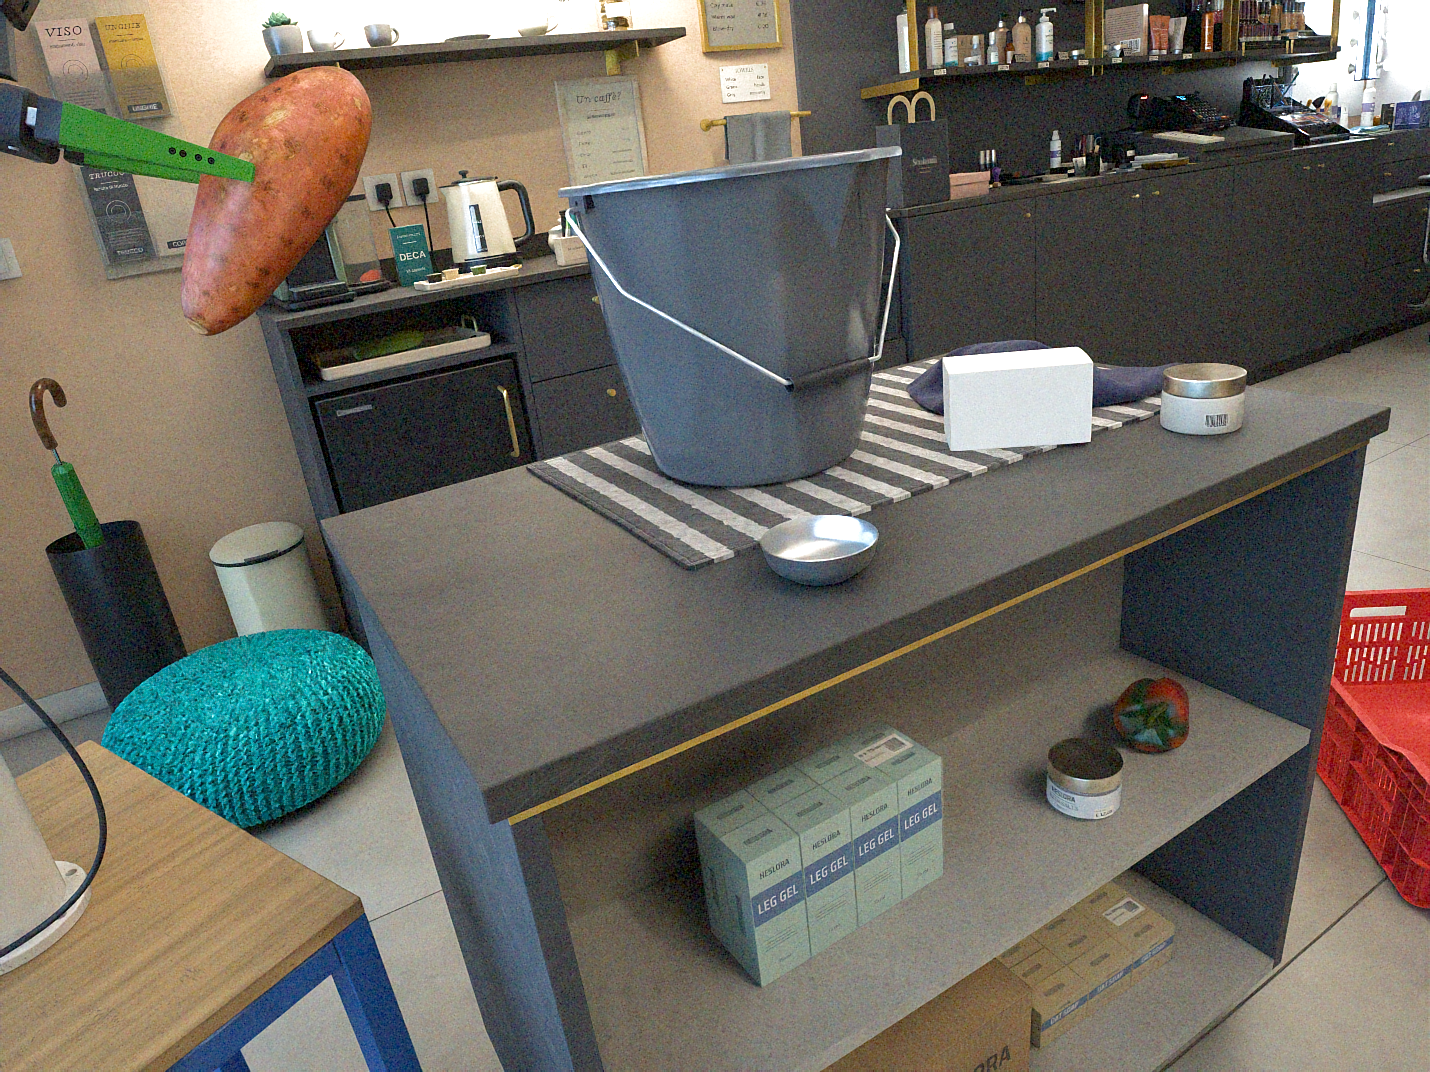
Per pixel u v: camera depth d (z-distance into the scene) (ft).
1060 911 2.725
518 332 6.962
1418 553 7.358
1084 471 2.624
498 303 7.061
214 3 6.697
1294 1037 3.682
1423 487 8.538
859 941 2.657
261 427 7.676
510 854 1.759
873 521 2.468
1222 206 10.715
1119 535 2.274
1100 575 3.737
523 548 2.593
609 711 1.755
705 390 2.605
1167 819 2.951
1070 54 10.489
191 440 7.435
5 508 6.901
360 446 6.617
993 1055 2.950
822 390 2.642
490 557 2.560
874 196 2.528
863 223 2.514
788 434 2.672
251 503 7.796
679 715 1.739
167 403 7.275
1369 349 13.248
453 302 8.146
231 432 7.570
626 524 2.631
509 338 7.069
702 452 2.732
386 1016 2.334
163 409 7.272
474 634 2.128
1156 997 3.592
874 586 2.109
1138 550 3.720
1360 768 4.626
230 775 5.467
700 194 2.330
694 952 2.694
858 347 2.676
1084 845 2.895
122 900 2.301
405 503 3.111
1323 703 3.232
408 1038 2.403
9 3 1.661
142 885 2.348
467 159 7.914
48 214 6.546
